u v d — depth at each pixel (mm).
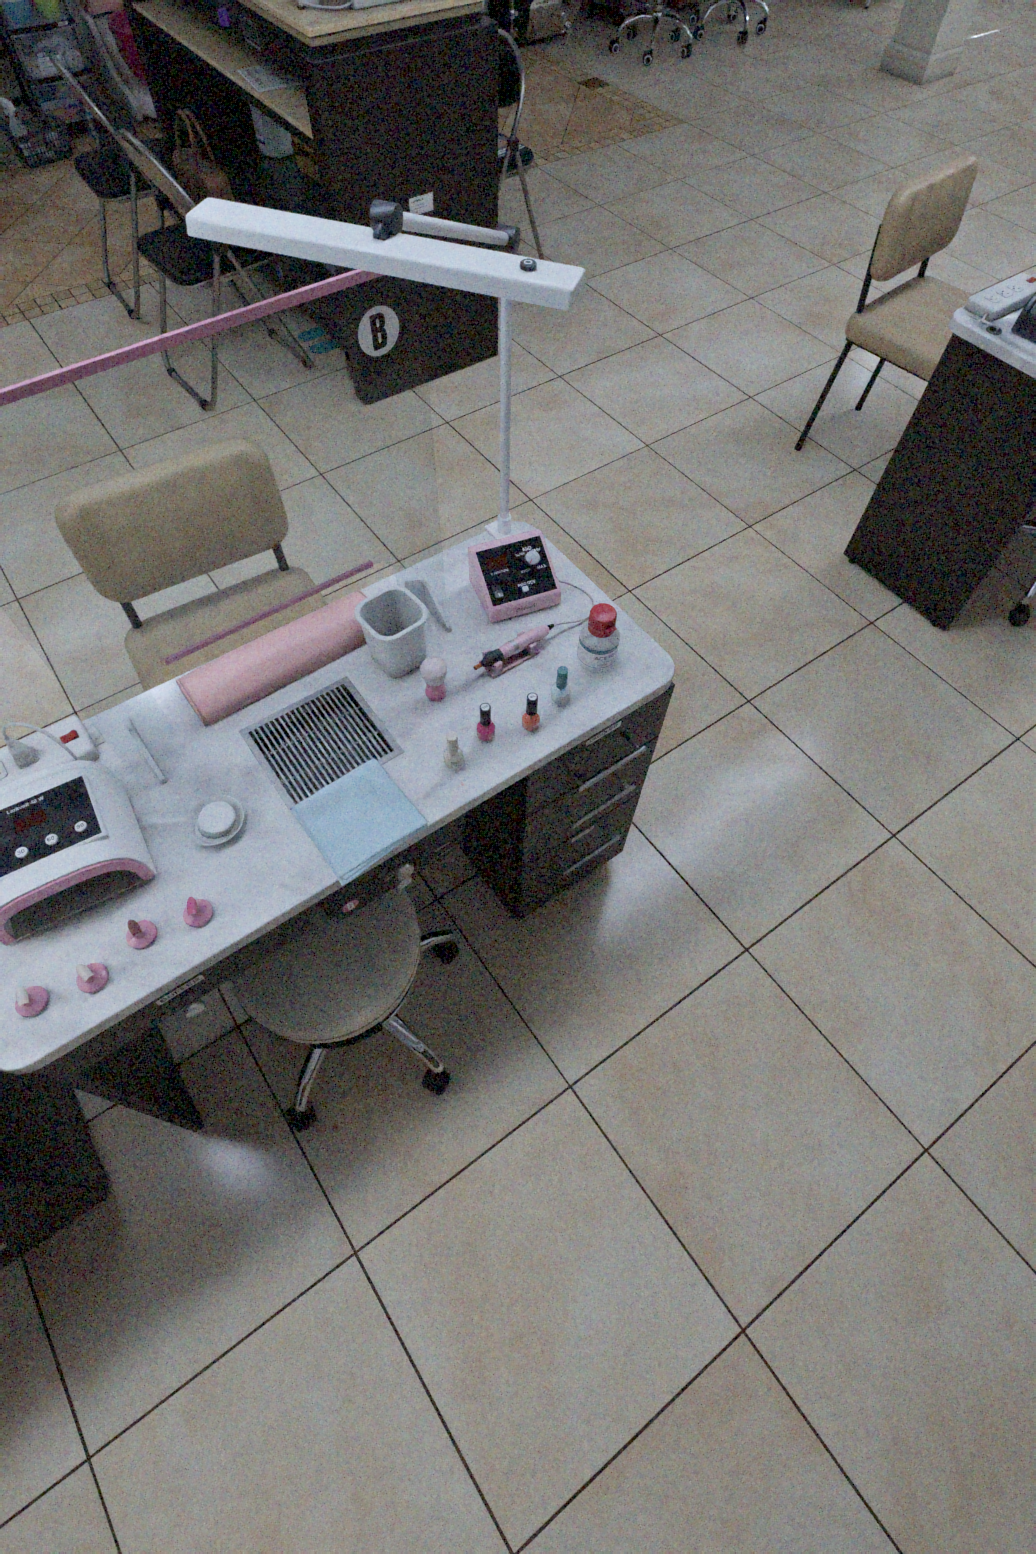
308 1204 1539
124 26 4121
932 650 2321
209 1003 1744
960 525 2136
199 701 1192
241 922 1049
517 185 3920
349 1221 1524
